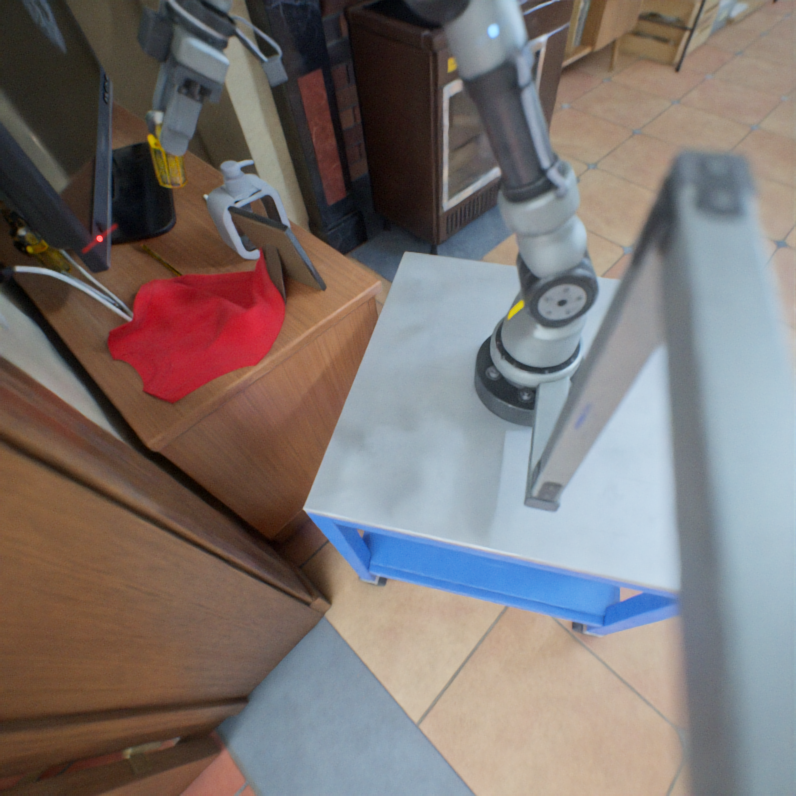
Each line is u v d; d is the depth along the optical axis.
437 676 0.970
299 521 1.128
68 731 0.495
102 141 0.855
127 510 0.393
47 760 0.520
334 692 0.956
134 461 0.464
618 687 0.953
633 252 0.232
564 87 2.582
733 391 0.126
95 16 1.213
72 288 0.780
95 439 0.410
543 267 0.454
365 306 0.807
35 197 0.579
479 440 0.638
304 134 1.363
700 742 0.094
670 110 2.405
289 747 0.904
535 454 0.527
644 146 2.201
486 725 0.920
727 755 0.084
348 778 0.876
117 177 0.949
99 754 0.619
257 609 0.724
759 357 0.132
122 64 1.310
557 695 0.947
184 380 0.660
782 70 2.661
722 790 0.084
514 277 0.830
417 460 0.622
